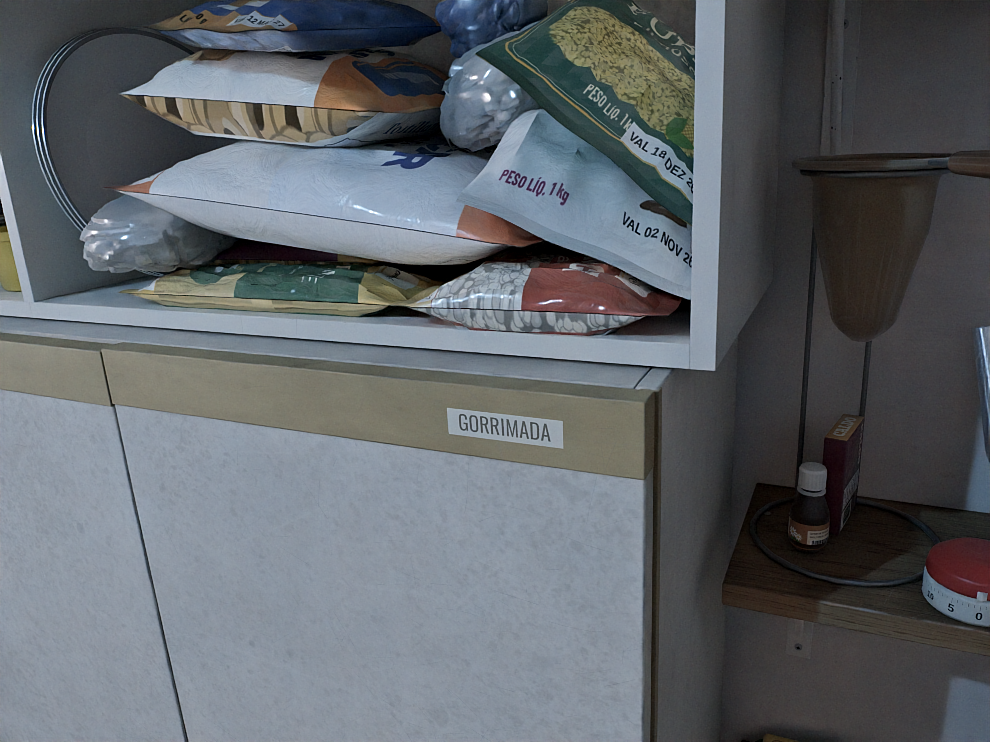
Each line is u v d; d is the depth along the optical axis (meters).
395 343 0.545
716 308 0.441
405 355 0.528
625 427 0.425
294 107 0.559
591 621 0.475
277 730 0.647
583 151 0.498
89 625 0.727
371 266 0.627
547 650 0.496
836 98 0.583
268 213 0.565
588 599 0.471
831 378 0.694
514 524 0.478
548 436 0.447
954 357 0.646
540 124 0.514
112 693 0.746
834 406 0.700
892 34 0.598
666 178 0.446
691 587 0.585
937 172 0.507
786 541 0.641
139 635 0.695
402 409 0.488
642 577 0.450
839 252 0.553
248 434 0.556
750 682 0.820
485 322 0.503
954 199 0.612
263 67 0.573
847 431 0.637
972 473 0.666
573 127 0.436
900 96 0.608
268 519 0.574
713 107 0.410
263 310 0.606
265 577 0.595
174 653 0.679
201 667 0.667
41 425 0.665
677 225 0.484
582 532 0.459
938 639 0.531
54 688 0.794
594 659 0.482
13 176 0.680
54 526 0.703
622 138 0.445
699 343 0.451
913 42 0.594
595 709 0.494
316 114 0.552
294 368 0.517
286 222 0.561
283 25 0.515
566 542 0.466
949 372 0.651
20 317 0.731
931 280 0.636
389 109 0.549
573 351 0.487
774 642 0.794
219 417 0.562
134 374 0.589
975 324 0.632
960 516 0.663
